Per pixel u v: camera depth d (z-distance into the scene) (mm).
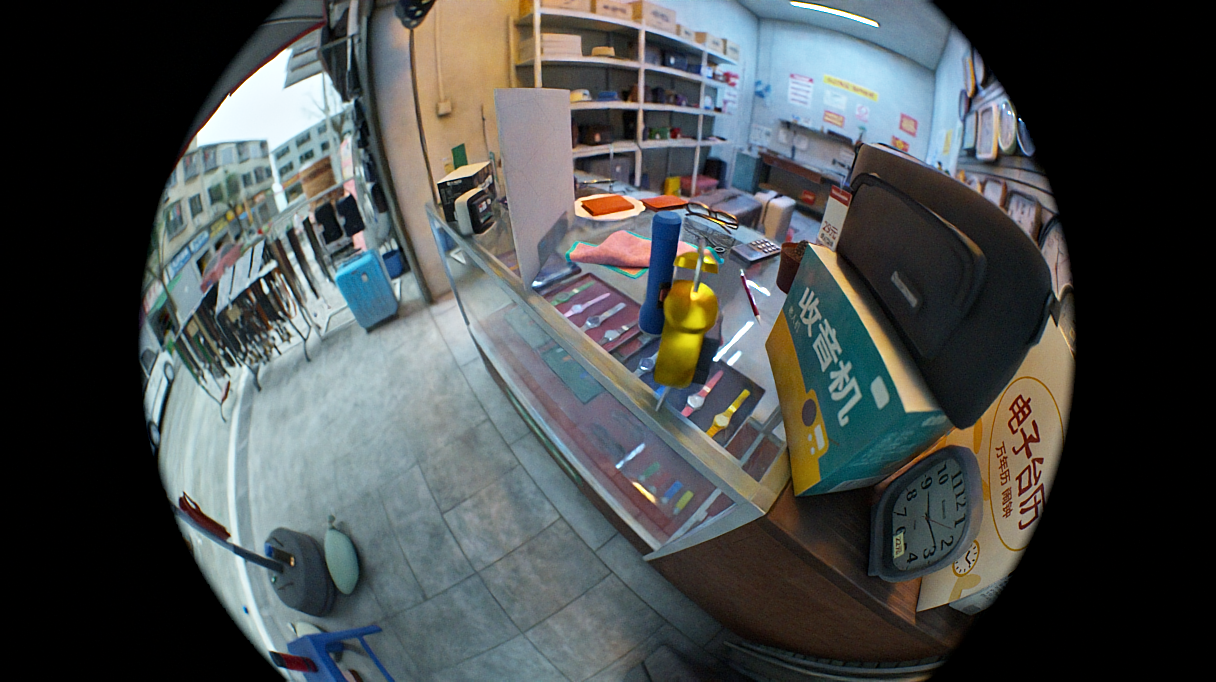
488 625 665
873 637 107
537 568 866
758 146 3627
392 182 1316
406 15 502
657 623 707
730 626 595
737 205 1357
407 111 1118
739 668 455
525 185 350
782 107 3075
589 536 970
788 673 265
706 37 1769
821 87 2368
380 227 1972
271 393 1270
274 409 1178
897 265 132
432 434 1253
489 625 666
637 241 529
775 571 237
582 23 1327
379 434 1215
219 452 676
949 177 73
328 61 905
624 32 1589
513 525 985
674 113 2616
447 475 1112
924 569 68
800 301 261
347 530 808
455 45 1066
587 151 1922
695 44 1735
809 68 2283
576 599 784
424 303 1996
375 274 1570
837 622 167
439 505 1007
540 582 825
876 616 109
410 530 899
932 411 102
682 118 2780
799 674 233
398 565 768
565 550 926
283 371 1444
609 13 1230
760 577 273
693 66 2111
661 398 280
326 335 1703
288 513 725
